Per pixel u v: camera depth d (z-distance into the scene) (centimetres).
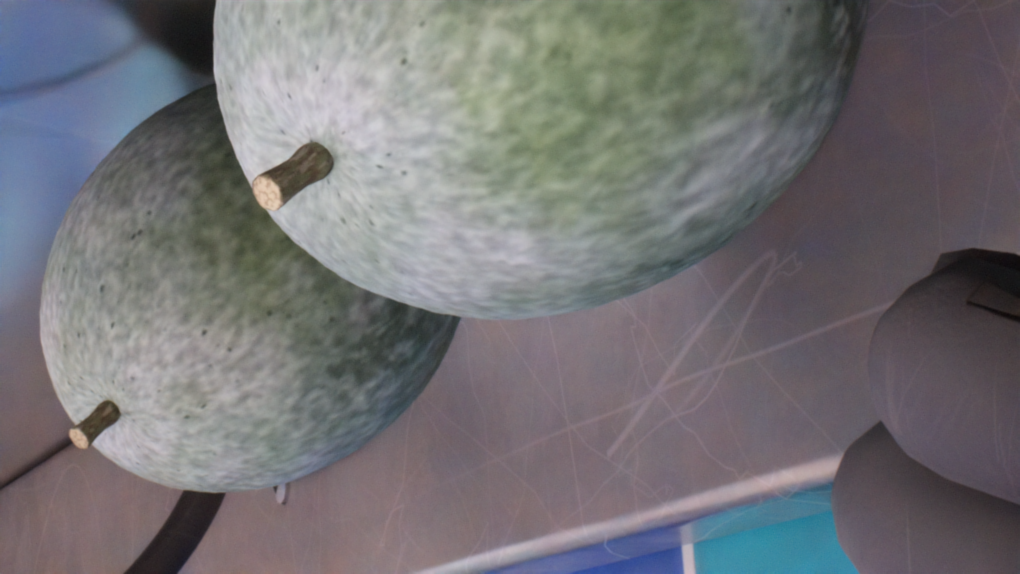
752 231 28.3
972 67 24.2
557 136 17.3
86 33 29.3
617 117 17.4
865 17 19.5
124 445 28.4
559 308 18.9
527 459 34.0
